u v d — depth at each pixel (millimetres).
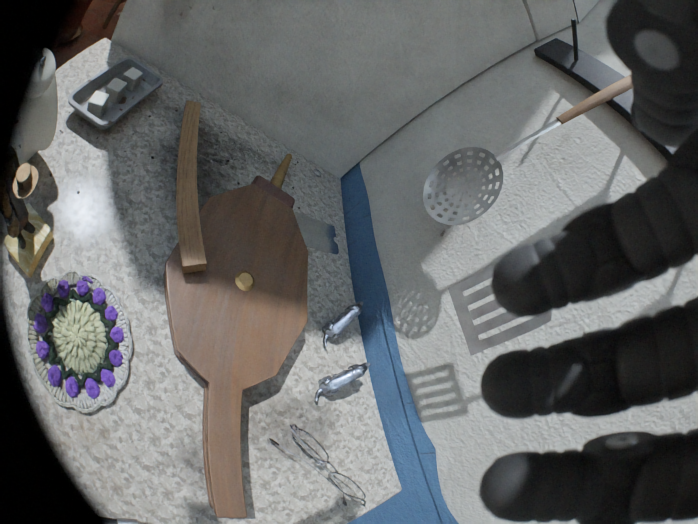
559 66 303
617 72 235
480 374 254
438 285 324
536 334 236
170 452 75
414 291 342
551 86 316
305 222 377
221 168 266
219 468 90
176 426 96
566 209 259
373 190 468
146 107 159
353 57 326
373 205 453
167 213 175
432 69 382
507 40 349
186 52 190
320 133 431
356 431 250
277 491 127
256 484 118
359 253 432
